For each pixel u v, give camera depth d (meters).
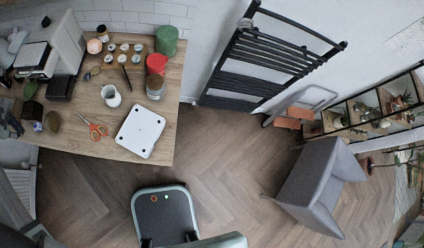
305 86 1.266
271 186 1.761
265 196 1.597
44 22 0.383
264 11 0.545
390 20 0.464
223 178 1.652
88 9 0.584
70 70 0.584
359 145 1.938
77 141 0.605
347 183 2.098
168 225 1.186
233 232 0.562
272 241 1.612
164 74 0.777
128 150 0.660
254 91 1.225
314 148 1.440
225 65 1.102
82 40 0.615
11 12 0.404
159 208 1.203
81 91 0.653
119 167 1.424
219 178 1.642
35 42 0.370
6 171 0.681
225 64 1.091
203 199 1.555
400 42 0.550
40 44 0.369
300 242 1.689
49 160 1.224
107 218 1.276
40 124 0.551
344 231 1.903
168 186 1.274
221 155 1.702
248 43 0.740
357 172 1.272
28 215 0.240
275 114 1.649
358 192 2.141
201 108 1.762
